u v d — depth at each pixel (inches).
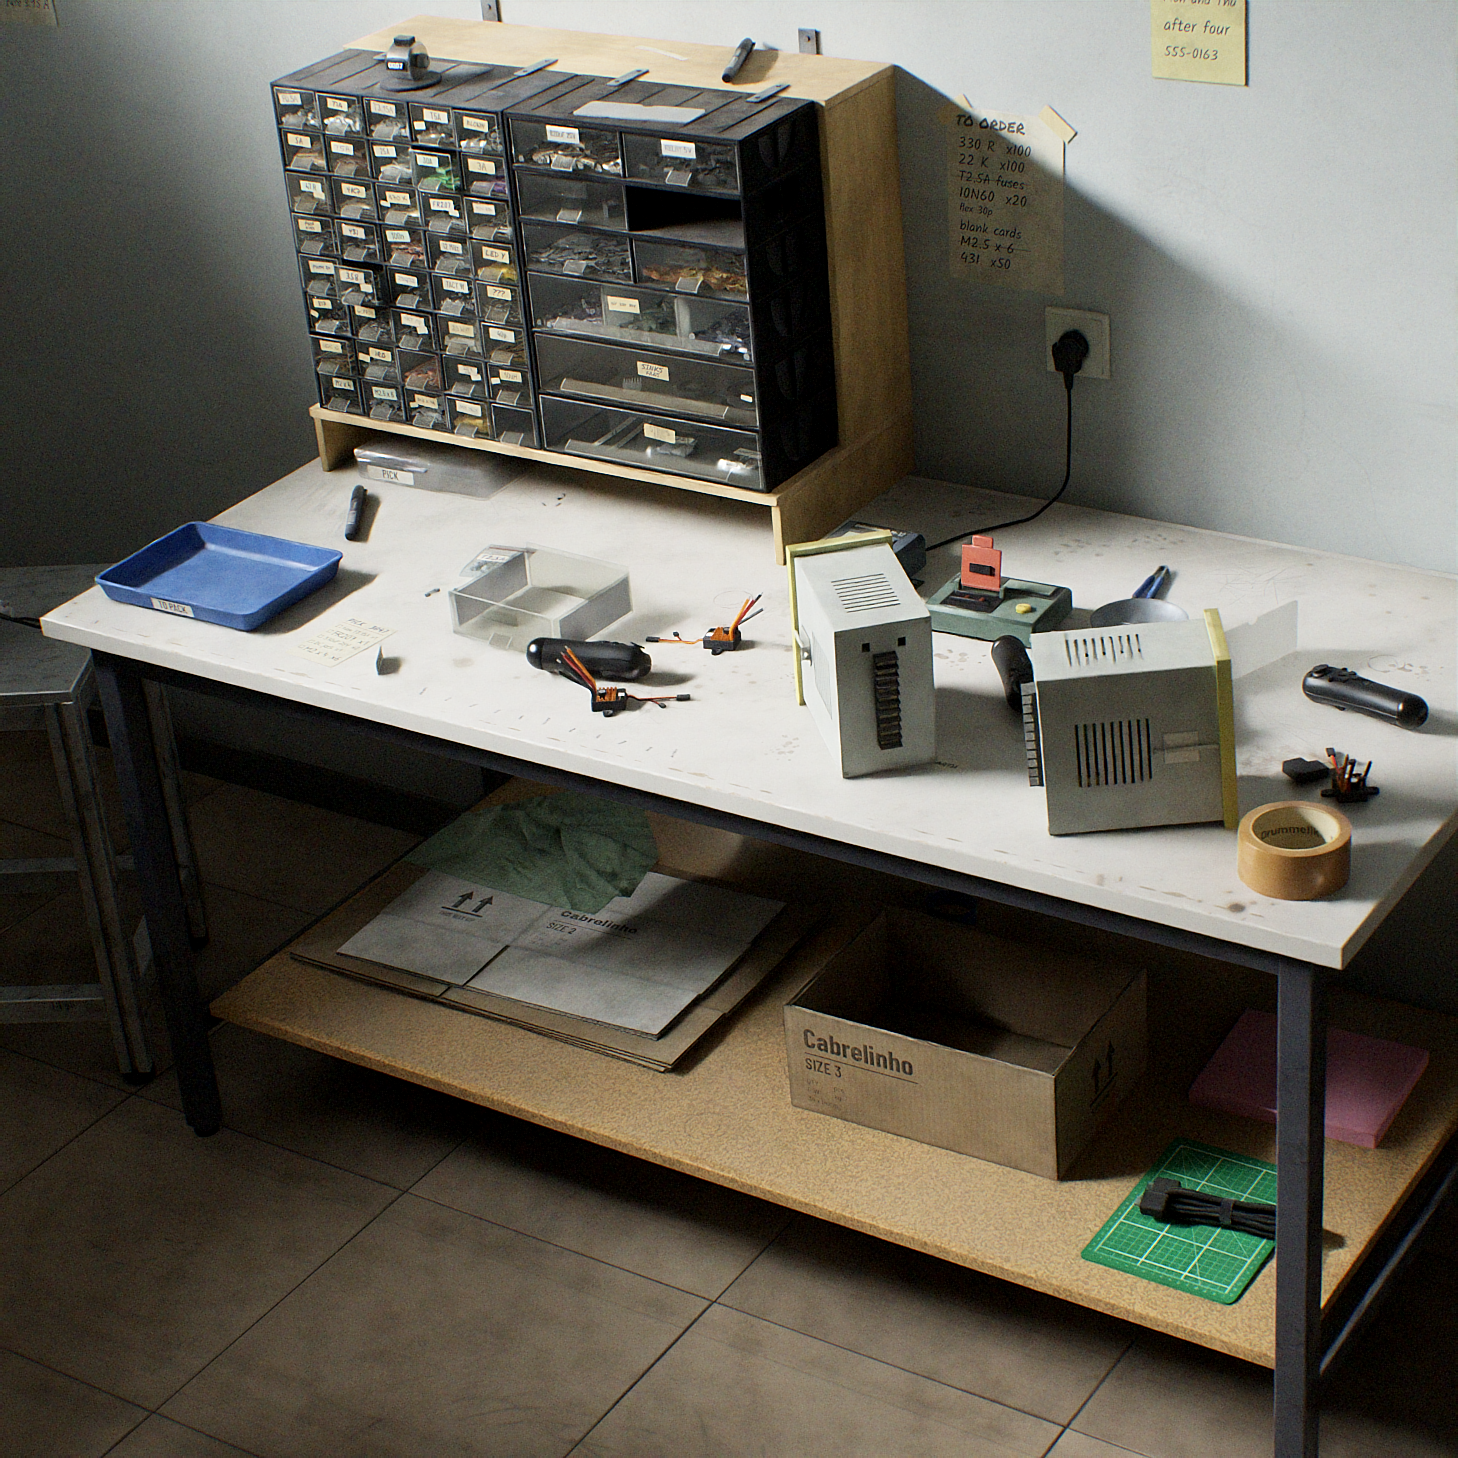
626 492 144.44
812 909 150.09
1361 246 126.35
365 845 175.20
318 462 150.62
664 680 126.82
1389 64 122.06
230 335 166.23
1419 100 122.04
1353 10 121.87
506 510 143.64
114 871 149.90
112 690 138.41
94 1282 141.06
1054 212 133.72
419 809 174.57
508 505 144.14
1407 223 124.74
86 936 168.59
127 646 134.47
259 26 154.82
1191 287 131.69
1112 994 135.86
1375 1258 135.52
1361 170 124.81
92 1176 148.47
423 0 148.12
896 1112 133.37
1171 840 112.25
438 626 133.06
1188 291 131.86
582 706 125.31
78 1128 152.17
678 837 158.71
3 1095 155.29
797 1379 131.28
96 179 166.53
